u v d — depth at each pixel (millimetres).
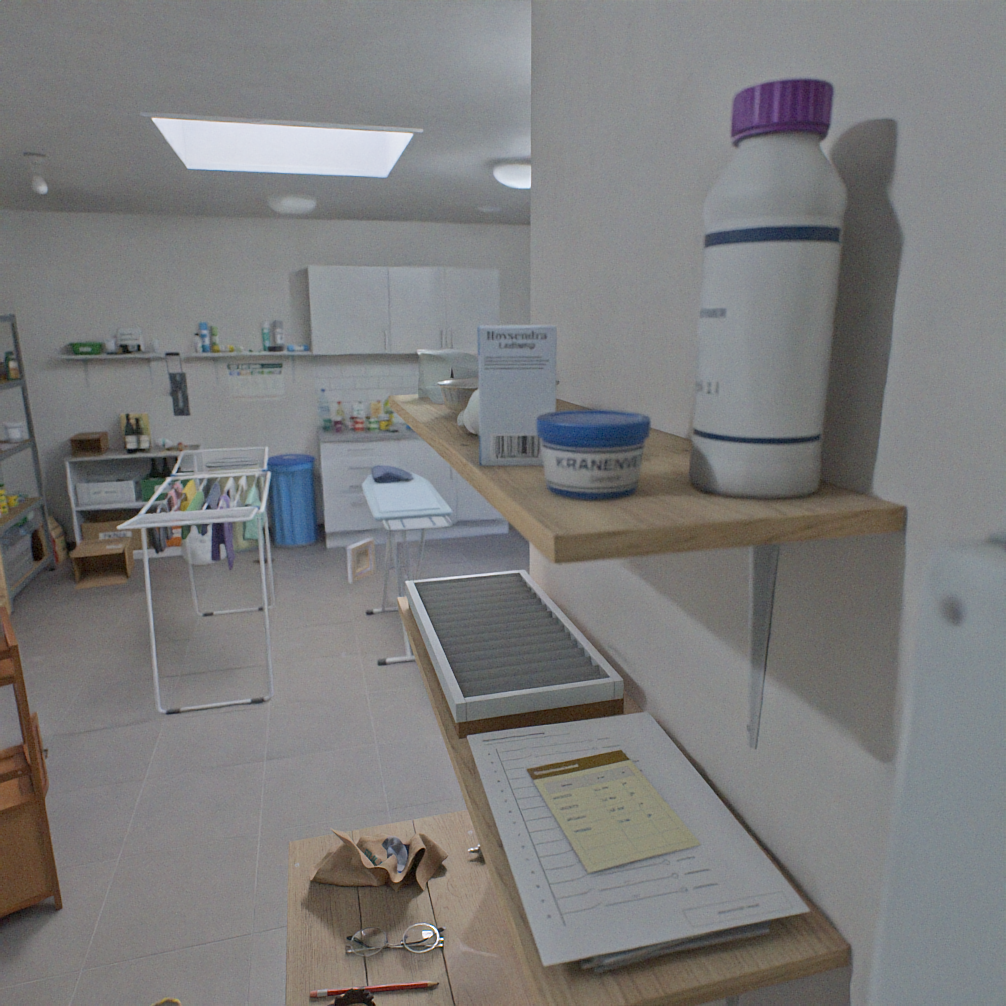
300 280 5851
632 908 563
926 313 451
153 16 1892
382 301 5761
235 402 5933
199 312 5716
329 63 2242
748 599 656
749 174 454
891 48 463
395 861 1180
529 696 830
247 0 1798
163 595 4891
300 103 2656
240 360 5871
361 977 1038
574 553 420
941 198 435
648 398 819
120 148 3350
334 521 5773
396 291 5771
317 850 1285
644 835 639
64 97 2581
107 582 5130
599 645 1013
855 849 545
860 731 531
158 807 2773
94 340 5574
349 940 1100
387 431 5773
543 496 503
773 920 578
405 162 3673
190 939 2186
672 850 621
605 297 914
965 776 260
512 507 493
